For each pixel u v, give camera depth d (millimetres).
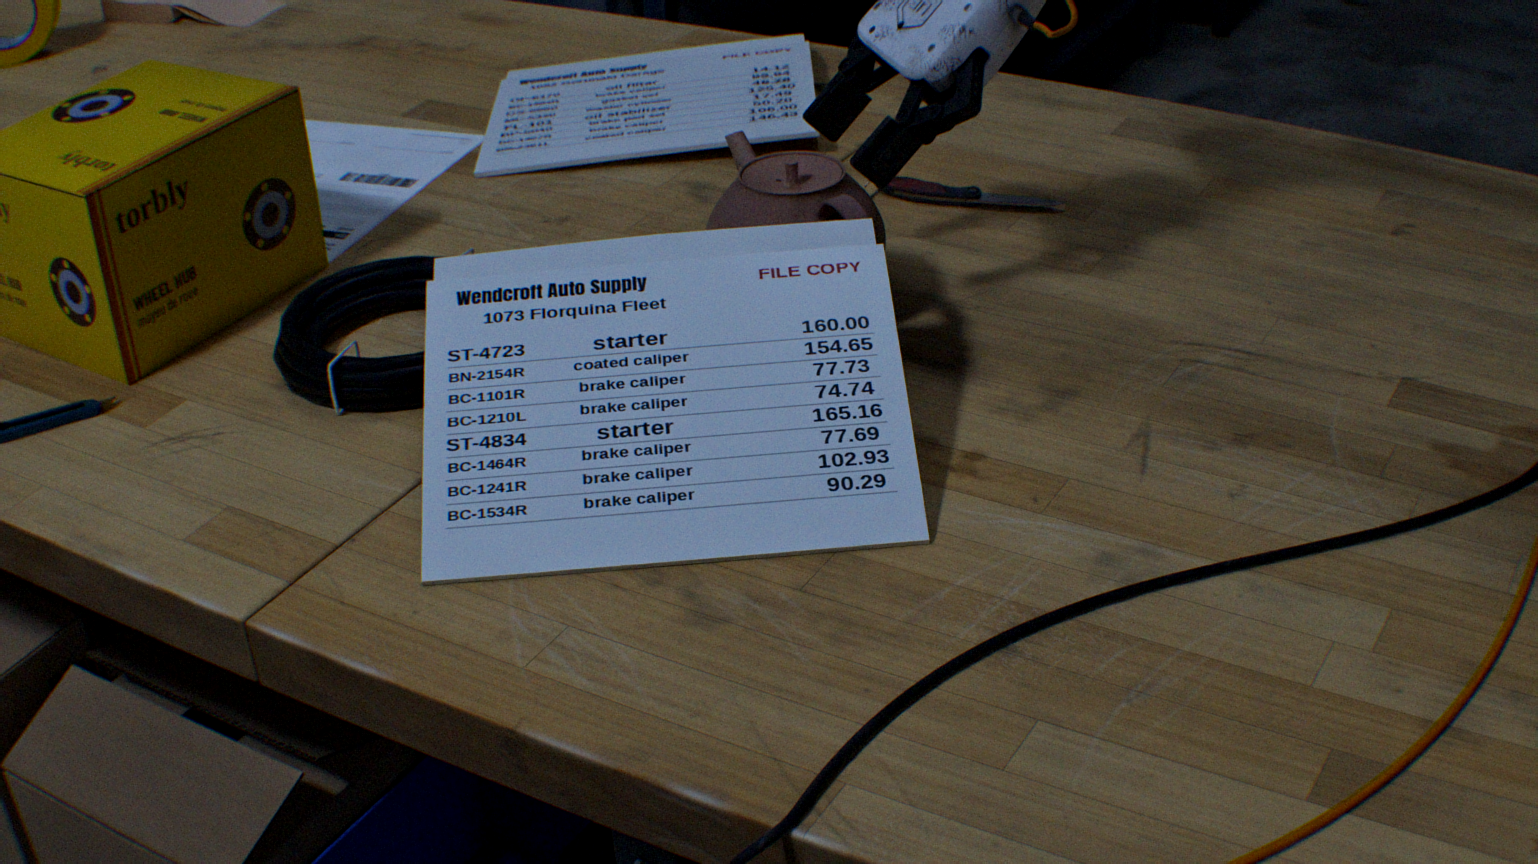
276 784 1256
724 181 1472
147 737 1306
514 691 948
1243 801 853
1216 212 1389
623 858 947
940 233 1375
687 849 899
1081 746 893
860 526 1043
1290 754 878
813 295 1131
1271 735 891
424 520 1047
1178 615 976
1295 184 1428
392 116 1635
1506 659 927
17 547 1111
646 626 990
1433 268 1301
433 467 1067
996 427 1142
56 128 1274
